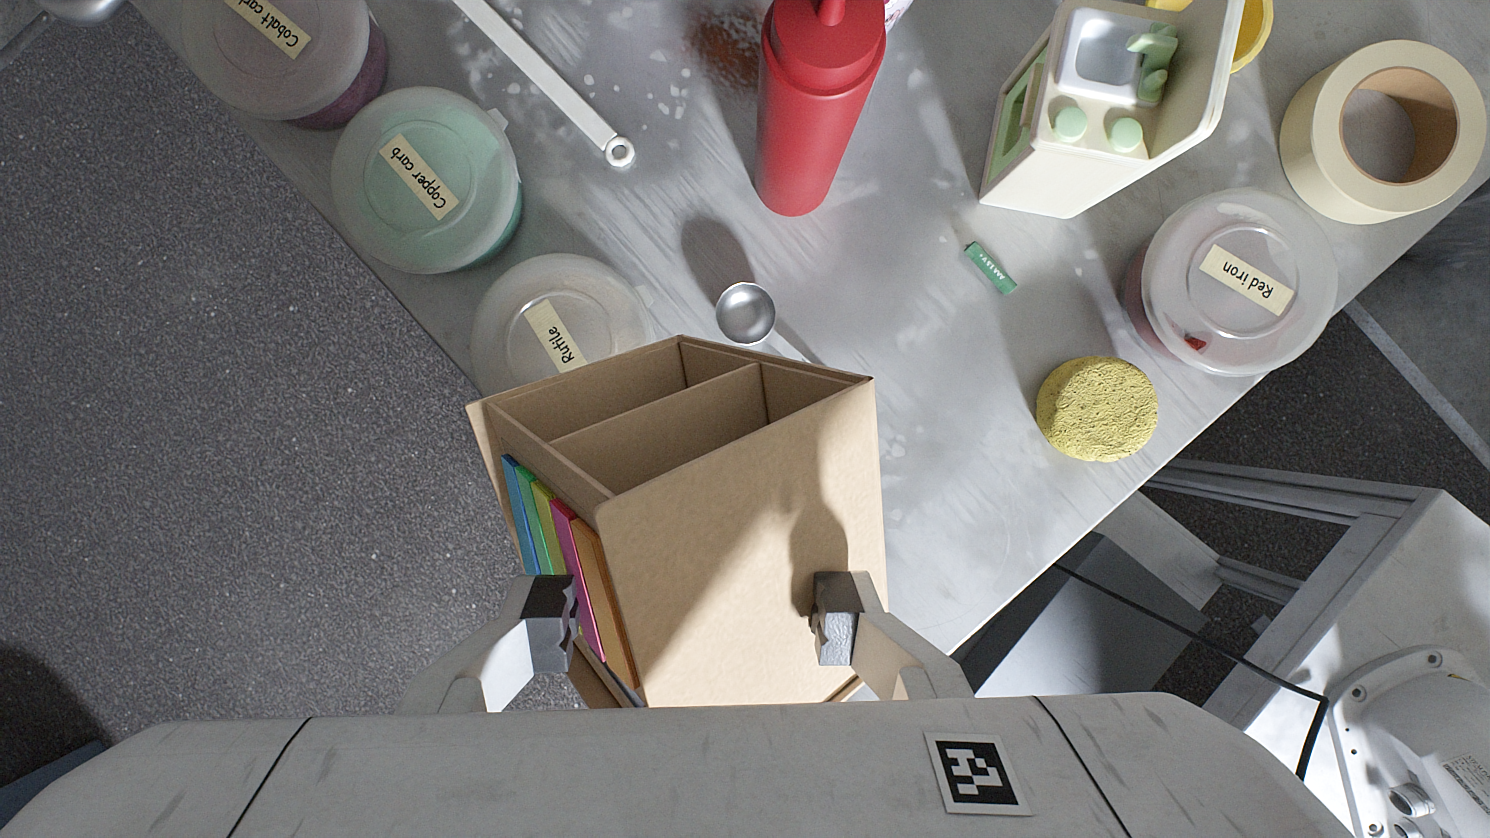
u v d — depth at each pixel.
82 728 1.337
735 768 0.093
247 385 1.327
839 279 0.413
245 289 1.326
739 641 0.140
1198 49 0.294
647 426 0.163
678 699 0.132
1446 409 1.293
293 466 1.327
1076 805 0.090
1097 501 0.412
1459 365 1.294
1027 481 0.412
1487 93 0.407
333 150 0.416
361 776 0.090
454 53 0.415
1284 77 0.408
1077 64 0.326
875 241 0.412
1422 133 0.403
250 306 1.326
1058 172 0.347
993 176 0.393
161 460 1.330
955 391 0.412
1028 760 0.096
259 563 1.329
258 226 1.324
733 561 0.133
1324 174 0.385
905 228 0.412
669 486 0.117
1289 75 0.408
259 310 1.325
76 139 1.328
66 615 1.335
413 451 1.323
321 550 1.327
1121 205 0.410
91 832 0.081
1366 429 1.298
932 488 0.413
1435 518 0.569
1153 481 0.969
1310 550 1.301
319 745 0.094
